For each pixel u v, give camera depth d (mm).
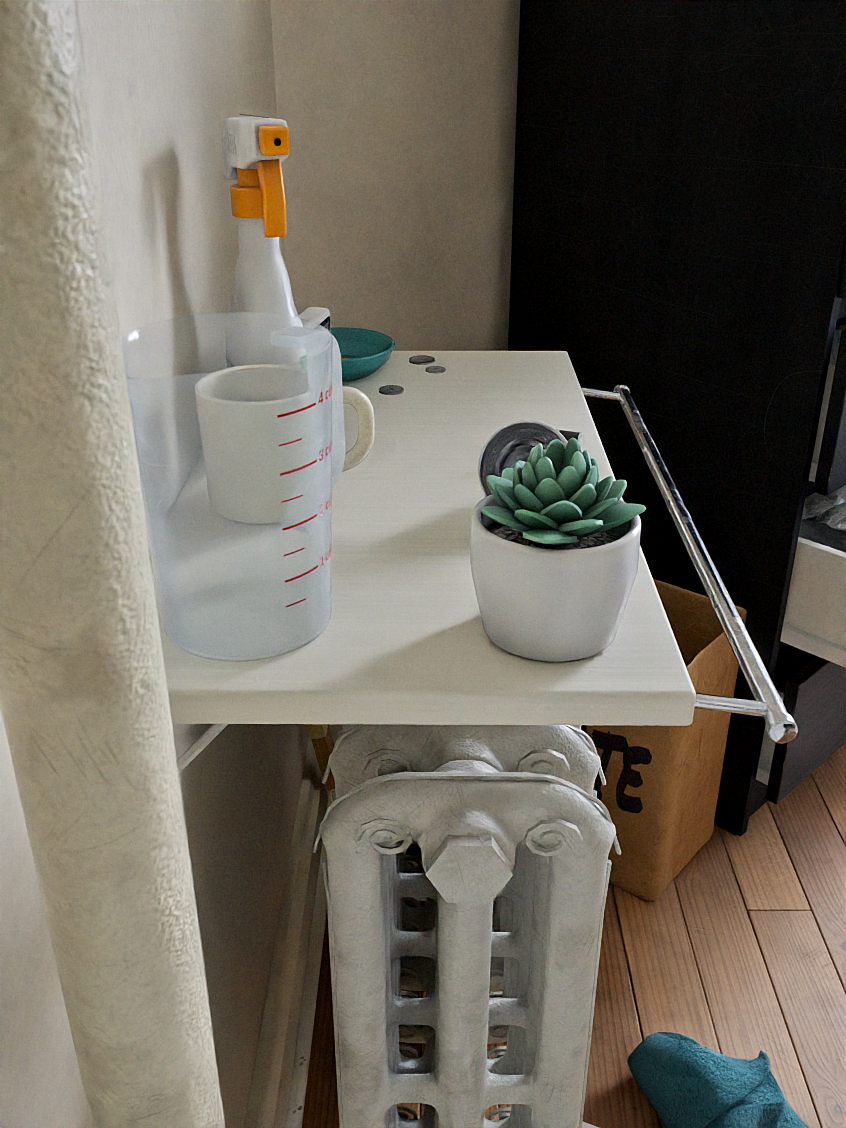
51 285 254
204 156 811
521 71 1361
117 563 293
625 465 1447
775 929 1373
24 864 455
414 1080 739
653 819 1352
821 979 1303
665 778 1318
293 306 747
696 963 1327
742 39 1149
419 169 1360
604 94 1288
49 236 249
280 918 1223
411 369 966
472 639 562
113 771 316
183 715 527
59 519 277
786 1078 1184
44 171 244
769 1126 1114
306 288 1298
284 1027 1125
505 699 521
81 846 325
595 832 621
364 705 523
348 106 1253
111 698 306
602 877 636
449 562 638
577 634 528
